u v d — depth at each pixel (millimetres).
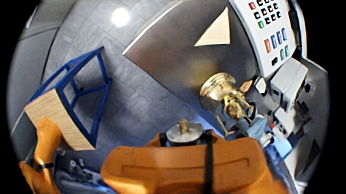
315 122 207
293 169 312
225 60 234
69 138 438
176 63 219
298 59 220
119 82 1168
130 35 918
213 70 244
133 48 185
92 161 1983
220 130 393
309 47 90
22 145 398
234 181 79
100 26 778
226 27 184
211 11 163
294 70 220
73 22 632
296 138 513
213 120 346
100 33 820
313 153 176
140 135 1707
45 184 141
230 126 397
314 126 220
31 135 732
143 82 1233
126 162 126
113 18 771
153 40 185
